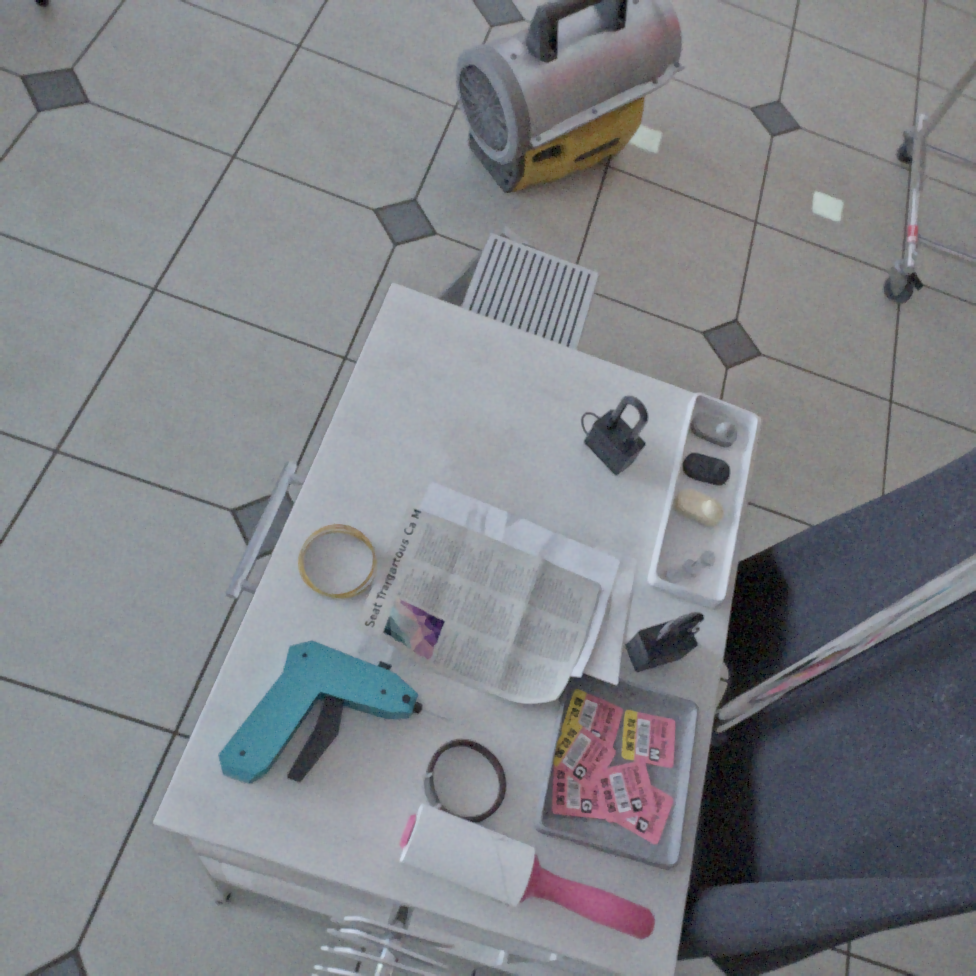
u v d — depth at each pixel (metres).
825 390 2.198
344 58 2.328
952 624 0.686
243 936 1.453
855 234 2.455
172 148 2.089
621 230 2.281
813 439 2.127
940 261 2.480
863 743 0.737
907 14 2.944
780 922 0.701
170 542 1.698
